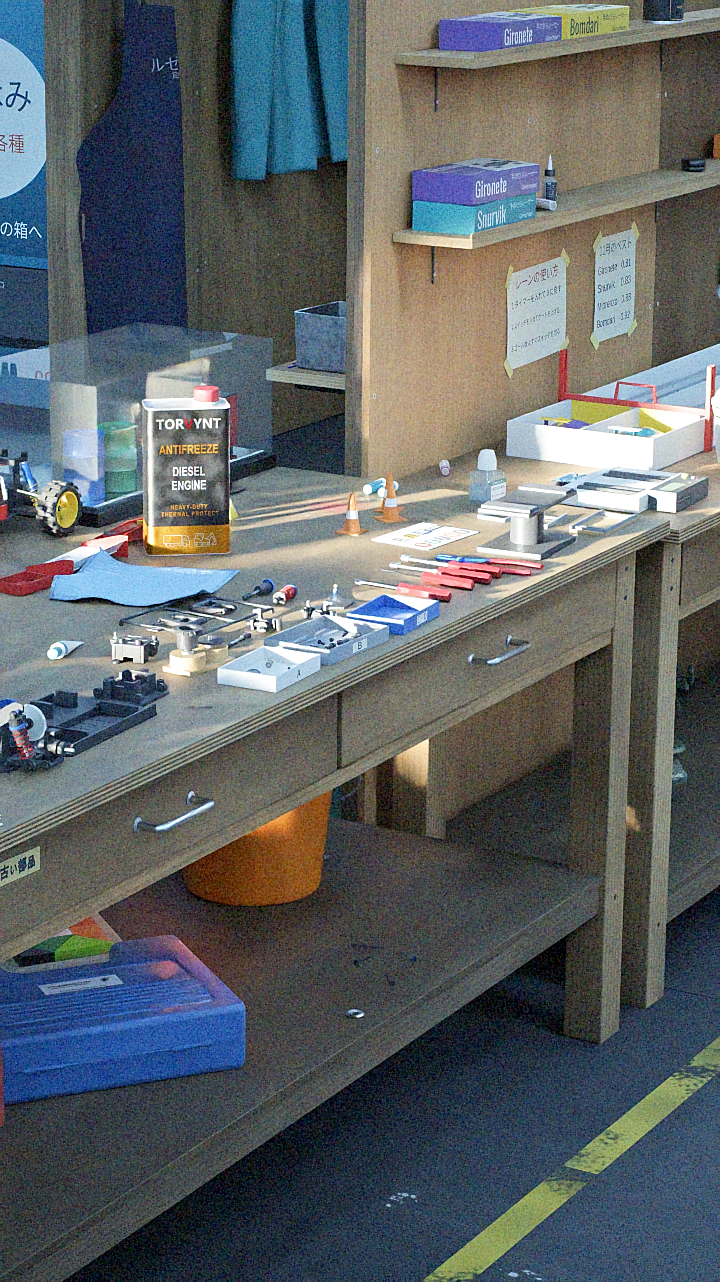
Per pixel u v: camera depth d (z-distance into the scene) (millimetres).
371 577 3887
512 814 4805
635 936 4451
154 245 7448
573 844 4292
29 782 3088
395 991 3865
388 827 4677
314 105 8149
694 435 4682
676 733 5219
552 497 4042
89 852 3142
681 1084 4215
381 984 3887
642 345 5218
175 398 3996
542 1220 3814
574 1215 3829
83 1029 3535
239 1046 3618
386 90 4350
